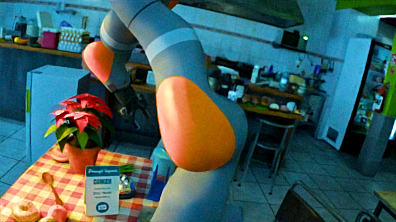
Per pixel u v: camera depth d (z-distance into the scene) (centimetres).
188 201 61.2
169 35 59.5
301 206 105.7
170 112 54.1
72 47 287.3
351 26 453.2
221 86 283.4
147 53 63.5
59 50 280.9
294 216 107.8
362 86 407.9
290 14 418.8
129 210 84.6
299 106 316.8
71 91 203.6
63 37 283.4
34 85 196.2
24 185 80.6
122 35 77.3
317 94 534.9
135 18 60.4
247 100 276.1
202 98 54.4
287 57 522.6
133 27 62.3
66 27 286.6
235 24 498.8
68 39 284.4
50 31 274.4
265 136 274.5
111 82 96.7
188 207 60.7
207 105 54.1
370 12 423.7
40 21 270.1
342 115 450.9
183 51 58.9
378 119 344.9
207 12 489.3
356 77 424.9
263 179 294.4
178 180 65.8
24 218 63.0
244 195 253.3
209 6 485.8
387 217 247.0
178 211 61.0
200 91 55.1
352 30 455.4
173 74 57.2
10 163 208.3
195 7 483.1
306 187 108.4
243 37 506.6
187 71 56.8
